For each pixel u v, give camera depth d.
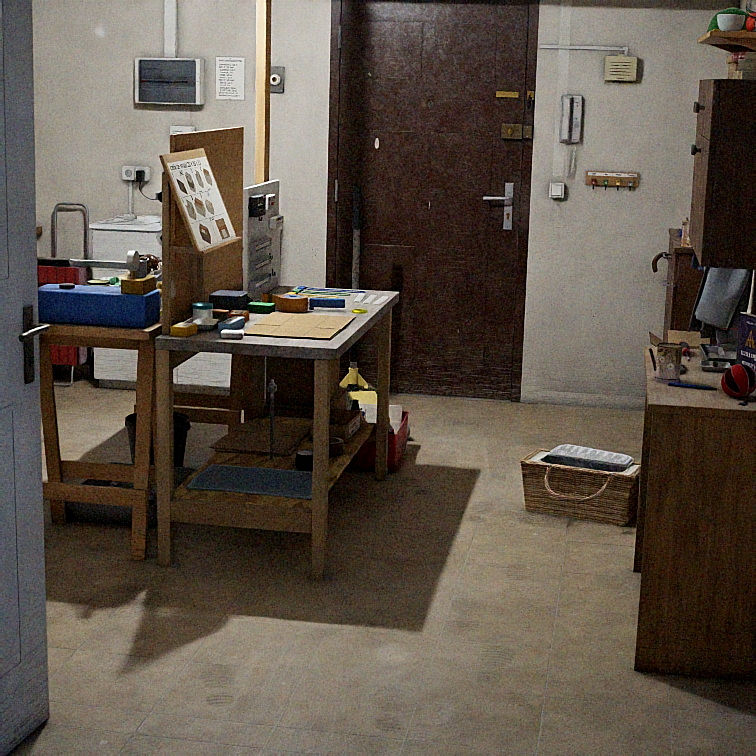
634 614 4.358
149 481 4.705
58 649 3.968
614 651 4.067
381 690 3.767
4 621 3.266
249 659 3.942
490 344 7.162
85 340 4.724
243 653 3.982
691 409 3.750
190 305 4.922
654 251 6.920
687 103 6.748
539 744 3.481
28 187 3.215
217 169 5.143
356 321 4.903
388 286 7.188
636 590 4.564
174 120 7.202
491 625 4.240
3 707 3.292
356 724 3.563
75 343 4.733
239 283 5.546
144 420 4.679
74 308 4.566
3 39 3.049
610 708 3.693
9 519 3.253
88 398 7.013
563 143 6.888
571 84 6.824
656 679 3.881
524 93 6.876
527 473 5.335
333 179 7.122
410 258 7.139
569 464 5.443
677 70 6.725
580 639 4.150
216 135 5.101
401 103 6.989
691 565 3.842
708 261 3.731
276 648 4.024
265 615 4.268
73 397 7.025
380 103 7.007
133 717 3.563
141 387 4.675
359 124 7.047
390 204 7.100
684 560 3.843
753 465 3.757
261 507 4.577
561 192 6.910
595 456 5.382
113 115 7.252
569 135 6.837
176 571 4.621
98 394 7.105
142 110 7.220
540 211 6.976
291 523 4.553
